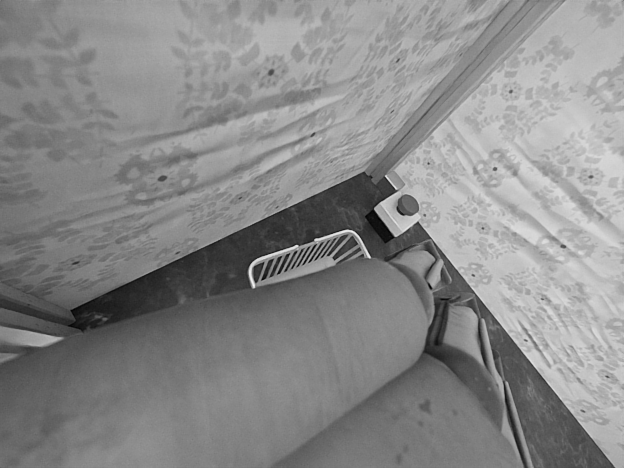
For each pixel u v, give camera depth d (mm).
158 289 317
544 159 366
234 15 126
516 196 410
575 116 326
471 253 506
